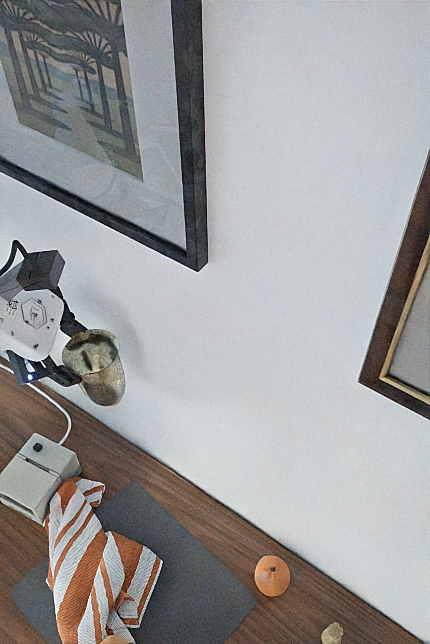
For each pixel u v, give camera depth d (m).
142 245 0.688
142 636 0.942
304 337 0.618
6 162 0.724
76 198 0.681
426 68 0.371
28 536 1.046
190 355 0.792
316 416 0.704
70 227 0.760
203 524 1.055
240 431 0.850
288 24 0.406
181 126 0.499
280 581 0.953
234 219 0.564
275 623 0.955
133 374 0.945
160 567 0.999
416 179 0.423
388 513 0.751
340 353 0.600
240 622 0.953
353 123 0.424
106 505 1.076
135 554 1.005
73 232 0.764
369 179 0.446
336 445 0.719
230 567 1.009
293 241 0.536
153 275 0.716
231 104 0.478
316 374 0.649
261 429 0.808
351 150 0.439
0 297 0.736
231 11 0.425
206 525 1.054
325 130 0.441
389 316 0.497
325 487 0.806
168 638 0.940
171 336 0.789
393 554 0.814
